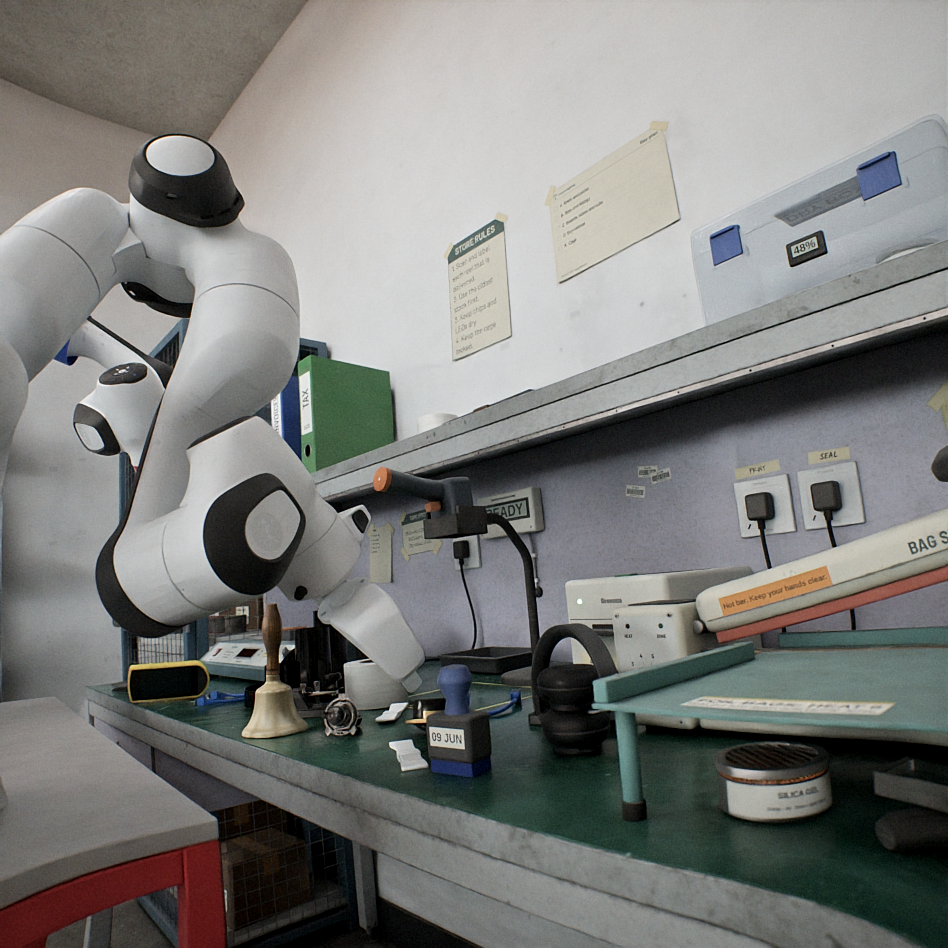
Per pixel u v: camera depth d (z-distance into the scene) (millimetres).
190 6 2428
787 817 391
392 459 1369
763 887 316
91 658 2585
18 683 2395
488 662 1203
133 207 673
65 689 2499
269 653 849
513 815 466
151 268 718
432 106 1800
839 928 289
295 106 2463
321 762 663
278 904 1774
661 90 1243
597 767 566
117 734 1265
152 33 2529
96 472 2722
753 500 993
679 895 349
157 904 1947
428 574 1634
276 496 570
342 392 1728
